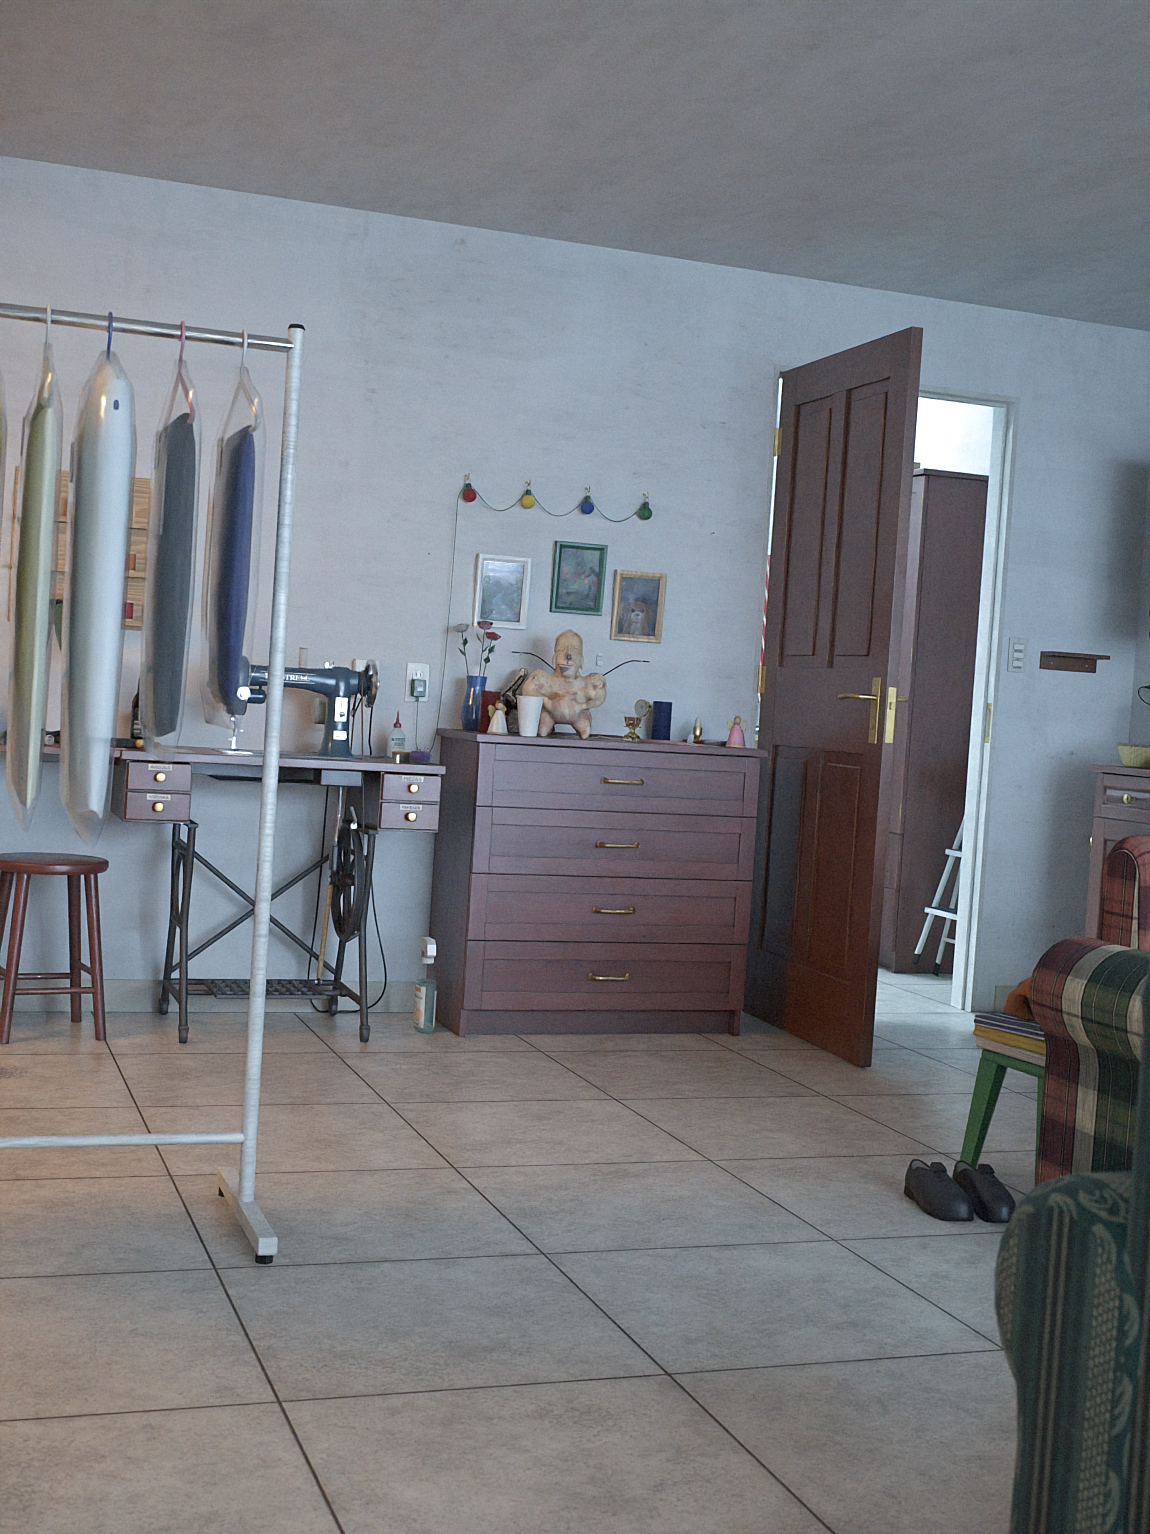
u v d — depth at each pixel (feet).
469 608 18.003
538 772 16.942
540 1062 15.969
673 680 18.780
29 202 16.403
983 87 12.907
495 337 17.937
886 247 17.547
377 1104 13.992
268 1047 15.853
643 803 17.286
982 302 19.604
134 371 16.796
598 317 18.285
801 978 17.804
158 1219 10.723
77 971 16.315
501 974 16.931
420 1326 9.226
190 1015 17.078
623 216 17.040
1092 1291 4.973
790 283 18.972
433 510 17.824
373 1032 16.834
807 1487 7.612
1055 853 20.461
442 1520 7.096
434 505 17.825
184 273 16.898
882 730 16.453
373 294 17.505
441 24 12.363
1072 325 20.150
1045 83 12.742
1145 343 20.485
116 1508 7.015
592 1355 8.977
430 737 17.943
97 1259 9.932
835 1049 17.028
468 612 18.002
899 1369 9.053
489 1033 17.118
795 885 18.080
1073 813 20.511
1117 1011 10.636
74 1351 8.585
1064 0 11.251
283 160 15.897
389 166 15.876
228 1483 7.296
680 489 18.687
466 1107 14.085
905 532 16.392
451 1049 16.285
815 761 17.751
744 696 19.060
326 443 17.433
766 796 18.813
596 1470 7.647
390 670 17.770
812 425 18.236
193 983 16.978
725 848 17.629
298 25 12.555
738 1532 7.157
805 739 17.991
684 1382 8.699
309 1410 8.078
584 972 17.209
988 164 14.699
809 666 18.077
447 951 17.364
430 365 17.733
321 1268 10.030
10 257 16.376
